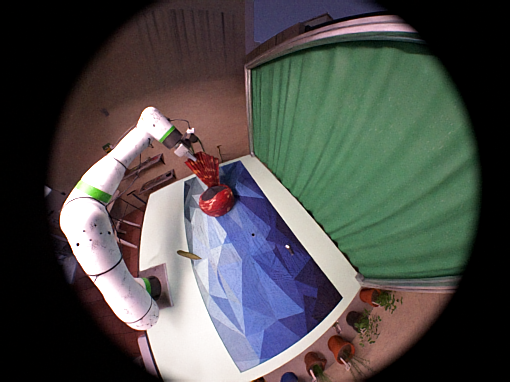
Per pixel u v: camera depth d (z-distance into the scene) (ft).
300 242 1.668
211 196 1.696
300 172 1.870
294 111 1.381
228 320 0.762
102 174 0.362
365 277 1.012
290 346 0.488
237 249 1.569
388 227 0.690
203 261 1.356
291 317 0.818
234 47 2.191
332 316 0.729
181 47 1.311
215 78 3.004
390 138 0.483
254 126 2.715
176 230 1.660
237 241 1.667
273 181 2.721
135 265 2.246
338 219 1.441
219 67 2.686
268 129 2.266
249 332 0.659
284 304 0.969
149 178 4.128
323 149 1.263
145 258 1.105
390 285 0.490
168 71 1.744
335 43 0.350
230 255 1.487
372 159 0.714
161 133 0.840
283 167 2.445
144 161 3.433
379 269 0.788
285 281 1.222
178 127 3.683
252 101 2.162
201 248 1.505
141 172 3.593
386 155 0.569
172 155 4.386
